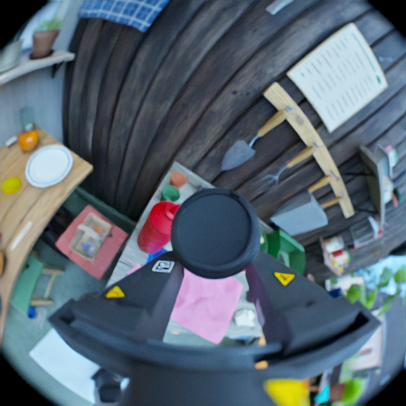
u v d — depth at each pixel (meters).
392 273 0.597
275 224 0.780
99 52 0.248
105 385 0.100
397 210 0.442
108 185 0.802
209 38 0.241
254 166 0.541
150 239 0.307
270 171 0.541
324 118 0.328
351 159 0.398
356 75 0.178
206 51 0.277
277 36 0.199
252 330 0.442
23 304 0.174
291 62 0.248
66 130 0.519
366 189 0.454
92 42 0.208
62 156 0.368
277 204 0.678
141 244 0.360
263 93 0.329
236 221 0.091
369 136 0.297
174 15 0.180
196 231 0.092
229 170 0.582
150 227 0.278
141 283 0.070
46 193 0.296
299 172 0.513
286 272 0.077
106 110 0.440
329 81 0.238
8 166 0.187
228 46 0.253
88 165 0.443
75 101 0.396
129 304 0.052
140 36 0.232
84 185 0.866
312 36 0.158
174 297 0.083
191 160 0.575
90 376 0.118
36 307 0.342
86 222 0.547
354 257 0.953
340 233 0.729
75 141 0.572
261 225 0.769
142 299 0.057
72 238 0.499
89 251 0.522
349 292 0.868
